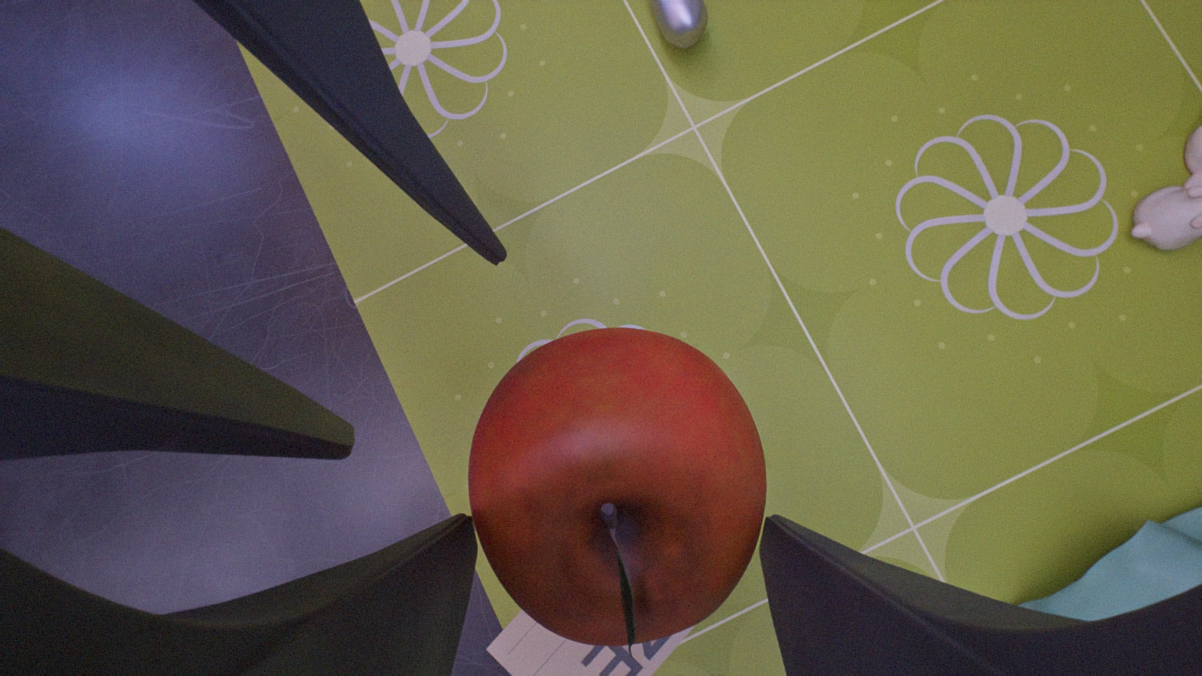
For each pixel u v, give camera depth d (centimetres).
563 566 12.2
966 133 31.7
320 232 34.0
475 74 34.1
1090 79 31.5
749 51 33.0
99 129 35.6
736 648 30.2
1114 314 30.4
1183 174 30.7
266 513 32.8
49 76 36.2
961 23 32.3
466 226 10.7
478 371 32.5
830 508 30.5
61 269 10.5
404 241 33.5
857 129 32.2
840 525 30.4
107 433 8.1
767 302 31.7
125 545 33.2
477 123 33.8
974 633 6.4
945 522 30.0
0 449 7.3
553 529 11.9
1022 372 30.4
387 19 34.8
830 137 32.2
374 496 32.4
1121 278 30.5
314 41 7.3
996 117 31.7
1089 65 31.6
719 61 33.1
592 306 32.4
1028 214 31.1
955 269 31.1
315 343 33.5
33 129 36.0
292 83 9.6
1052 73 31.7
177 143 35.2
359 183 34.0
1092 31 31.7
